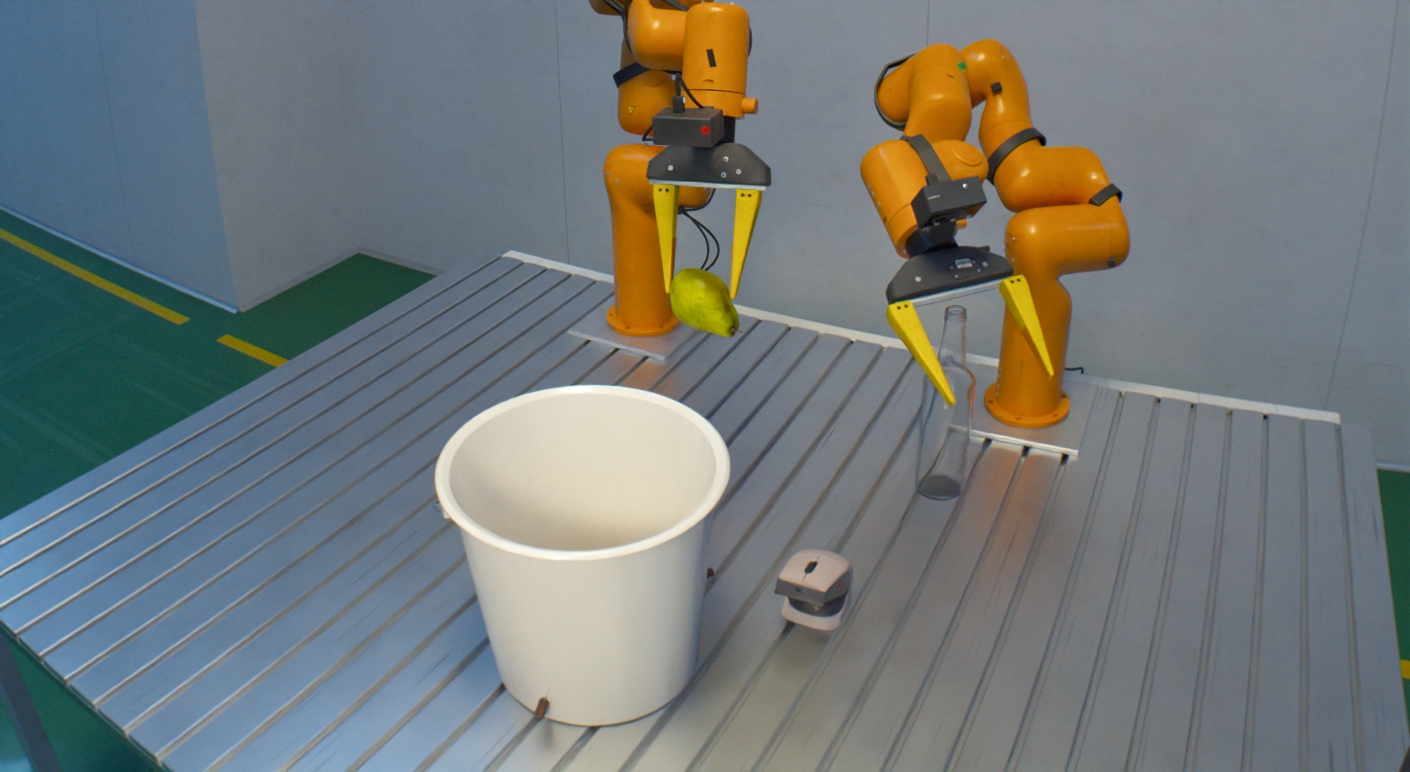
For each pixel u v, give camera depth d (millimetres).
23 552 1065
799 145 2901
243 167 3334
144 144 3415
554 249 3389
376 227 3779
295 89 3526
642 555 837
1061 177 1405
